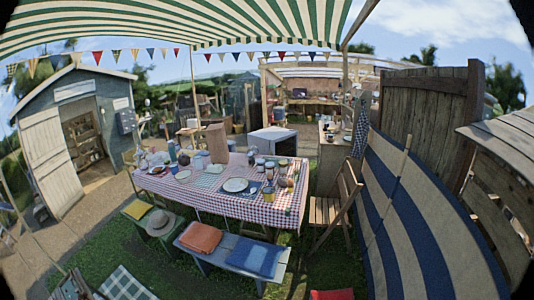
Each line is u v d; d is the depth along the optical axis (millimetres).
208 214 1905
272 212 959
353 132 1447
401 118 974
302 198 1051
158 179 1308
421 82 626
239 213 1046
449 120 439
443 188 395
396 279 547
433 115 571
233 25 1461
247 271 822
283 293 990
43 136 989
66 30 331
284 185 1115
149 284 941
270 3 947
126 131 2931
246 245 956
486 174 188
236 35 1909
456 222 274
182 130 2961
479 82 189
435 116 554
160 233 1053
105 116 2520
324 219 1185
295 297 945
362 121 1317
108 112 2582
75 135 2815
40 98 840
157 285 955
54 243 766
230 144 2849
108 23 633
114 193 2234
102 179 2695
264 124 4456
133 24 855
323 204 1351
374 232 999
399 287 484
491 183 156
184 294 936
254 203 1002
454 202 312
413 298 334
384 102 1295
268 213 970
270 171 1253
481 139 185
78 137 2971
